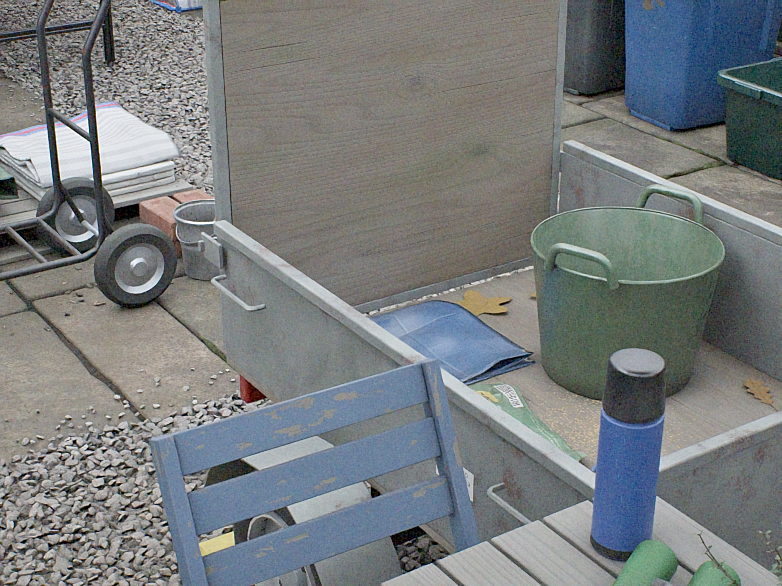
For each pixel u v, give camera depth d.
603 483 1.694
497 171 3.143
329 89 2.813
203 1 2.608
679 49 5.348
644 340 2.643
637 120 5.668
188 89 6.007
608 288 2.590
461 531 1.935
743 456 2.052
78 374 3.694
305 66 2.762
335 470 1.852
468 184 3.108
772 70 5.272
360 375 2.421
